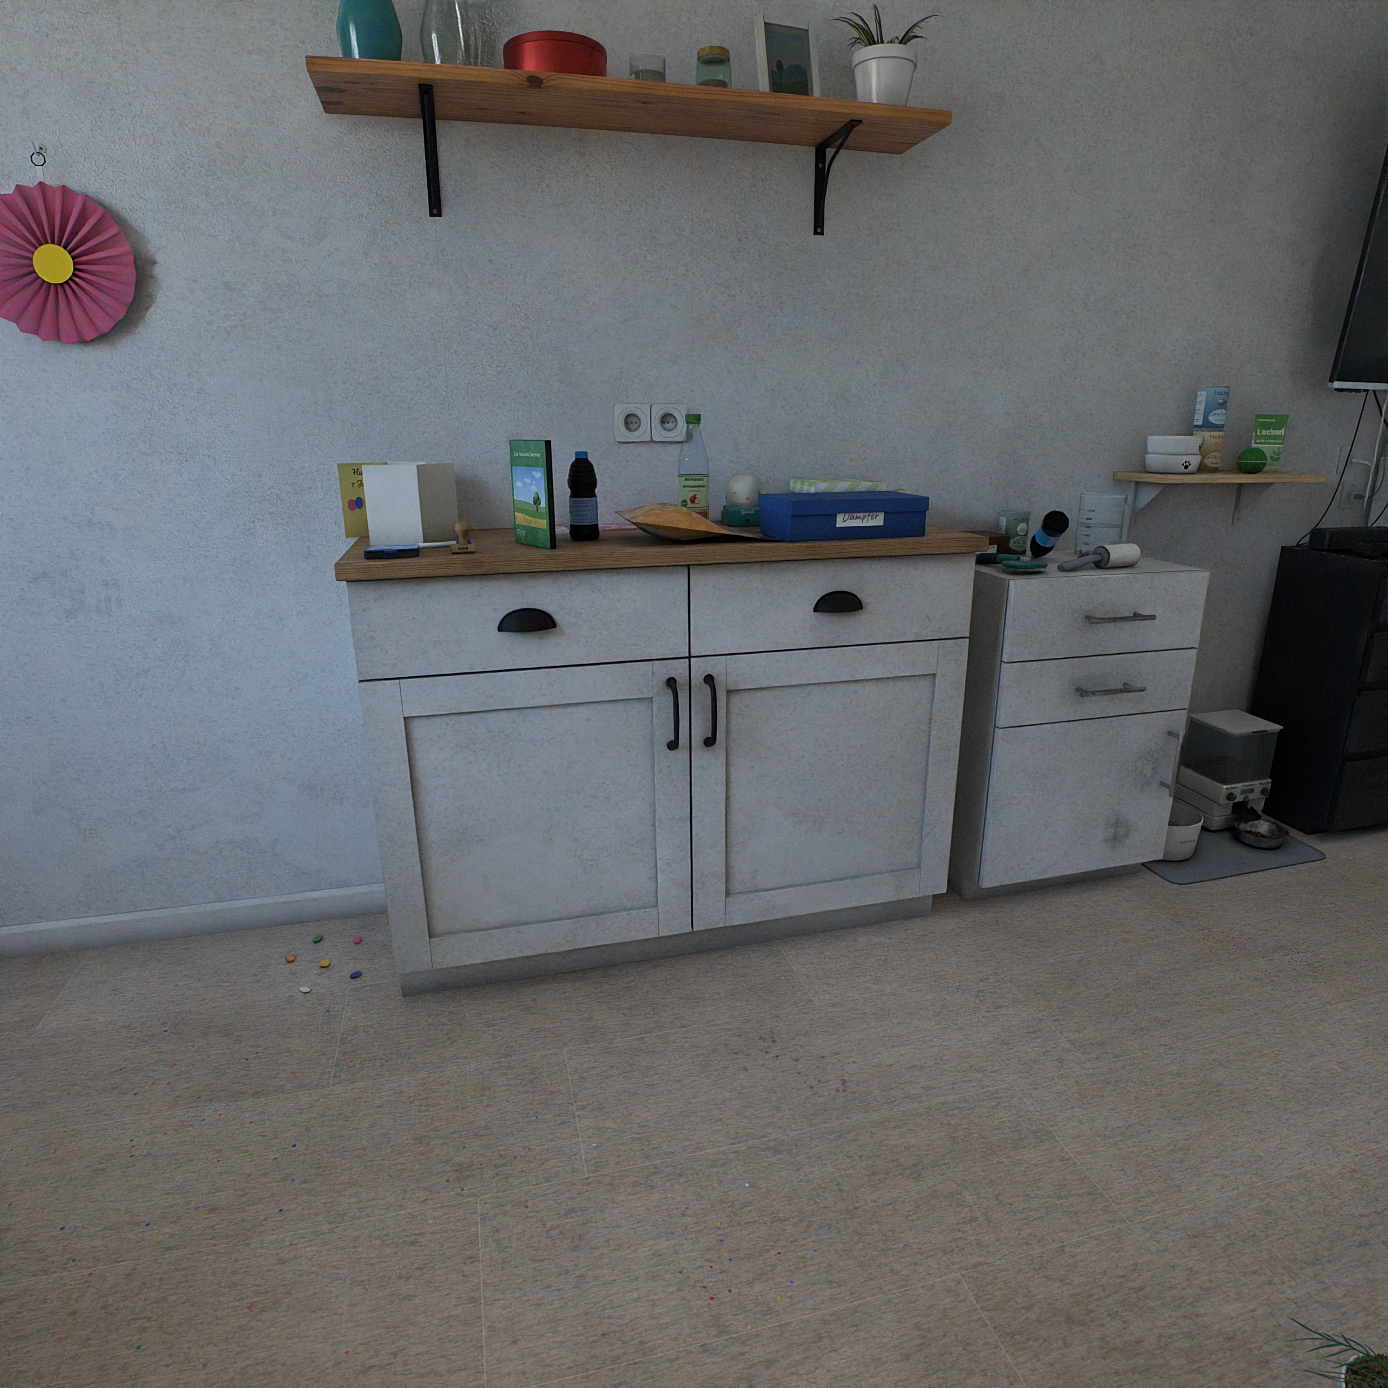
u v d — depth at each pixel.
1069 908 2.085
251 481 1.758
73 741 1.808
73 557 1.712
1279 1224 1.232
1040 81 1.932
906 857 1.934
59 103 1.496
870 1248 1.215
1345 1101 1.460
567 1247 1.219
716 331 1.911
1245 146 2.104
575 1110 1.474
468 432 1.840
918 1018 1.701
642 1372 1.049
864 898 1.927
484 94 1.535
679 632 1.639
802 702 1.757
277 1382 1.030
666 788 1.725
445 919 1.692
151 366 1.654
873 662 1.764
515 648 1.568
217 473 1.738
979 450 2.154
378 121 1.635
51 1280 1.149
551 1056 1.603
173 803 1.898
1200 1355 1.053
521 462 1.586
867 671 1.766
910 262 1.976
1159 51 1.981
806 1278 1.172
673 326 1.885
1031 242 2.036
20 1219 1.242
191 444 1.711
